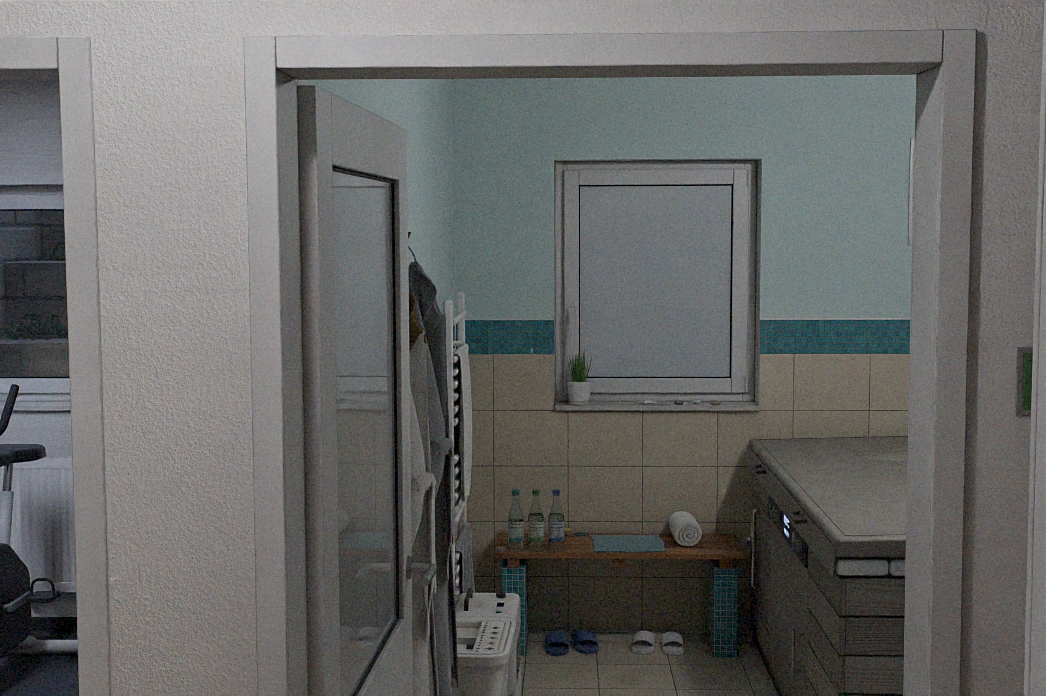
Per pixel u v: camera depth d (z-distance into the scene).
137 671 1.968
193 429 1.934
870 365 5.904
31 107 5.921
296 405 2.013
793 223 5.862
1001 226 1.874
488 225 5.904
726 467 5.963
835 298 5.885
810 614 4.482
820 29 1.858
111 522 1.950
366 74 1.949
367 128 2.490
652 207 5.999
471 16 1.871
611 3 1.864
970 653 1.928
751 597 5.911
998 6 1.848
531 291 5.924
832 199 5.848
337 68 1.878
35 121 5.926
